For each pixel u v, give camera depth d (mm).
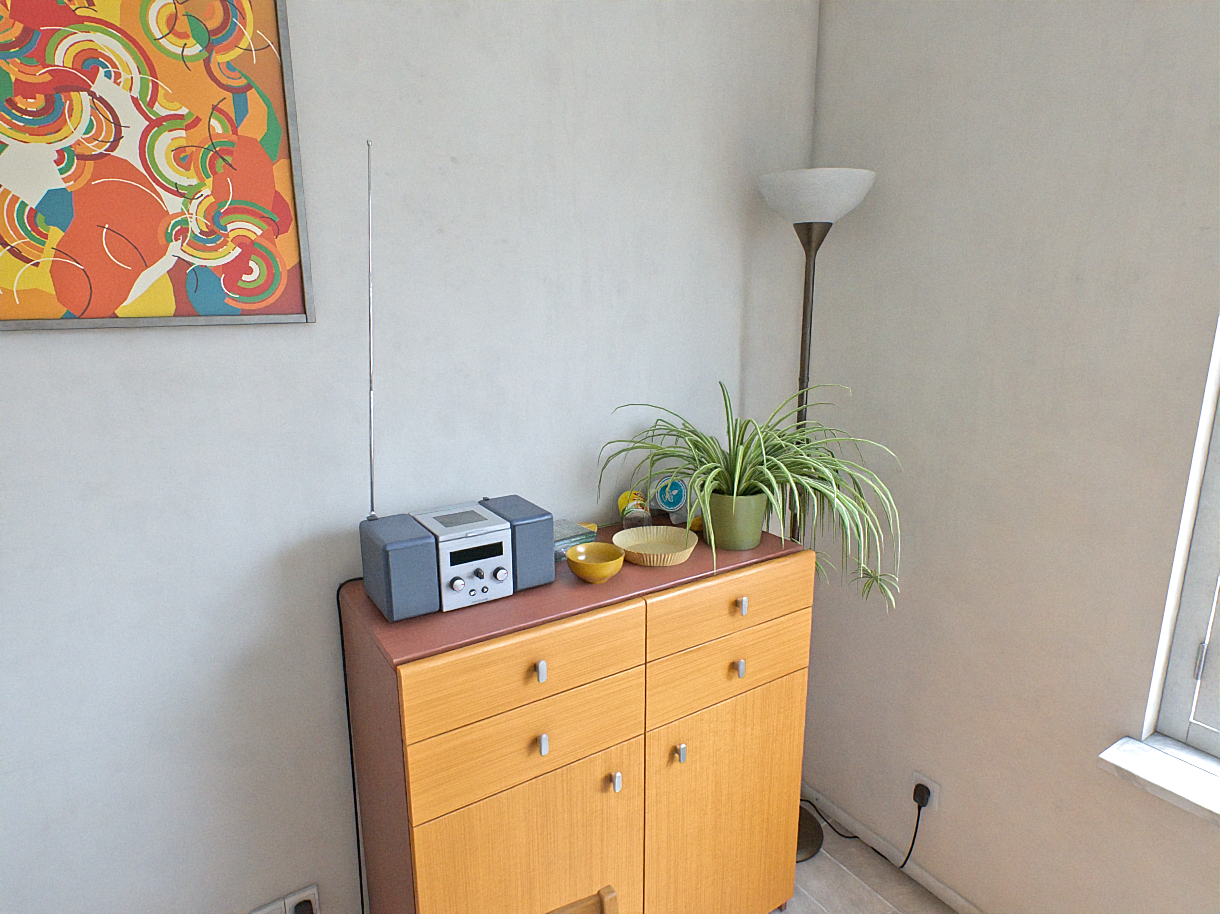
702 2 1803
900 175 1869
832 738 2319
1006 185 1650
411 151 1488
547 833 1447
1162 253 1418
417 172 1503
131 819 1435
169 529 1376
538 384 1751
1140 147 1426
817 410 2200
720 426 2105
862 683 2187
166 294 1275
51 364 1231
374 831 1571
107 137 1189
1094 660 1620
